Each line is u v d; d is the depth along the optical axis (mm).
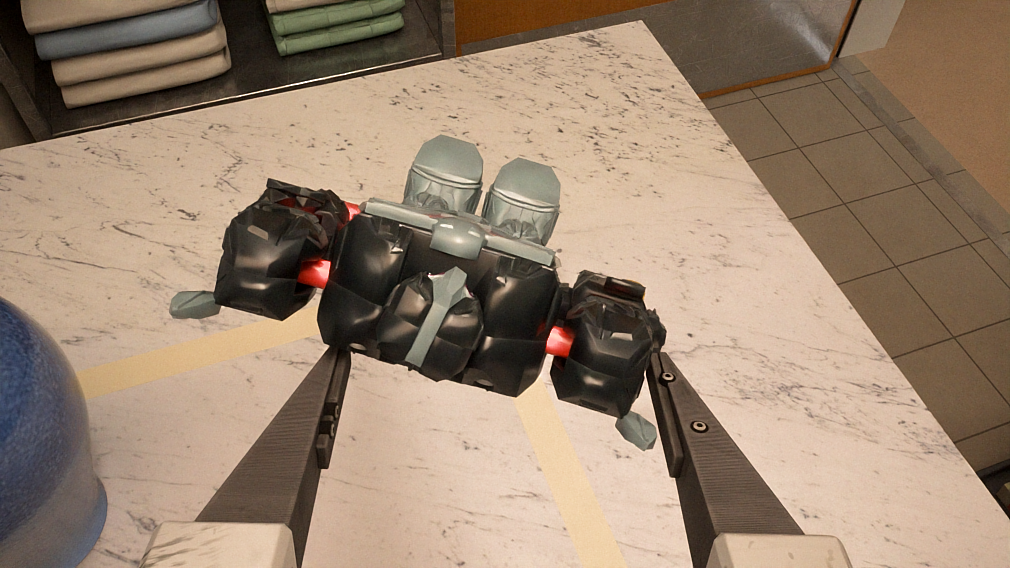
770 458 599
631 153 788
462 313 154
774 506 145
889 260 1850
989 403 1633
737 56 2079
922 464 598
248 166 766
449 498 575
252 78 1414
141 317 662
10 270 688
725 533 137
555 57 873
